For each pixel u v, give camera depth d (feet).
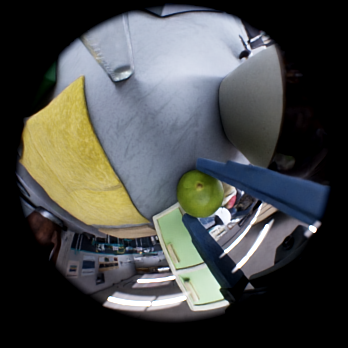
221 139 0.326
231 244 4.329
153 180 0.296
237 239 4.434
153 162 0.259
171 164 0.290
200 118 0.237
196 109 0.215
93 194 0.193
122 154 0.203
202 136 0.279
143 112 0.170
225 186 0.480
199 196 0.186
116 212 0.295
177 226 0.332
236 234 6.180
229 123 0.217
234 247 3.182
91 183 0.170
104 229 0.359
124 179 0.245
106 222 0.306
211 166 0.168
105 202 0.238
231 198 0.446
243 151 0.227
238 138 0.209
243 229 5.746
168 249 0.221
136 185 0.277
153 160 0.255
